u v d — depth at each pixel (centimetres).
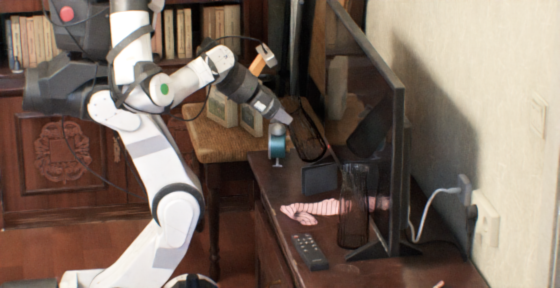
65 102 357.6
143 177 369.7
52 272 464.2
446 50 350.8
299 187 376.5
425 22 367.6
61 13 342.1
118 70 326.5
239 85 351.4
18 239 486.7
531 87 292.8
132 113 335.6
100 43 348.4
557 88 274.5
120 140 487.7
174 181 371.3
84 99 357.7
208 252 477.5
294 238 343.9
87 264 469.4
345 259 337.5
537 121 287.7
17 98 474.9
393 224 325.3
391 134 318.2
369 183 342.9
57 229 493.9
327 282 327.1
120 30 326.0
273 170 387.0
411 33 381.9
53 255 475.5
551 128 279.3
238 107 470.1
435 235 349.7
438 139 363.5
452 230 356.9
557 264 286.7
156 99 325.7
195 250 478.9
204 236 488.8
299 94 502.7
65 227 495.4
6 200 488.5
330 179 373.5
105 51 350.0
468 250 333.0
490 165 323.1
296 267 334.1
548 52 281.7
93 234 490.3
